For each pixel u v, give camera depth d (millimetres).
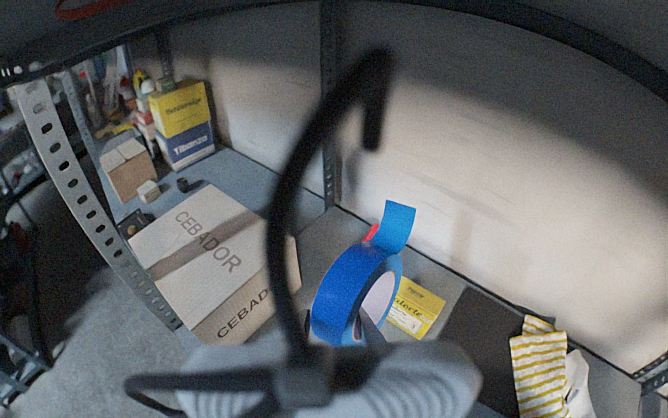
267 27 550
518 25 234
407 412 58
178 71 1002
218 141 1064
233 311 386
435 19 325
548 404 285
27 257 1214
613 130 219
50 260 1339
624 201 242
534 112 303
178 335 444
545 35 216
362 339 206
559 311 412
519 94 306
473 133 394
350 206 715
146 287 366
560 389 289
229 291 369
